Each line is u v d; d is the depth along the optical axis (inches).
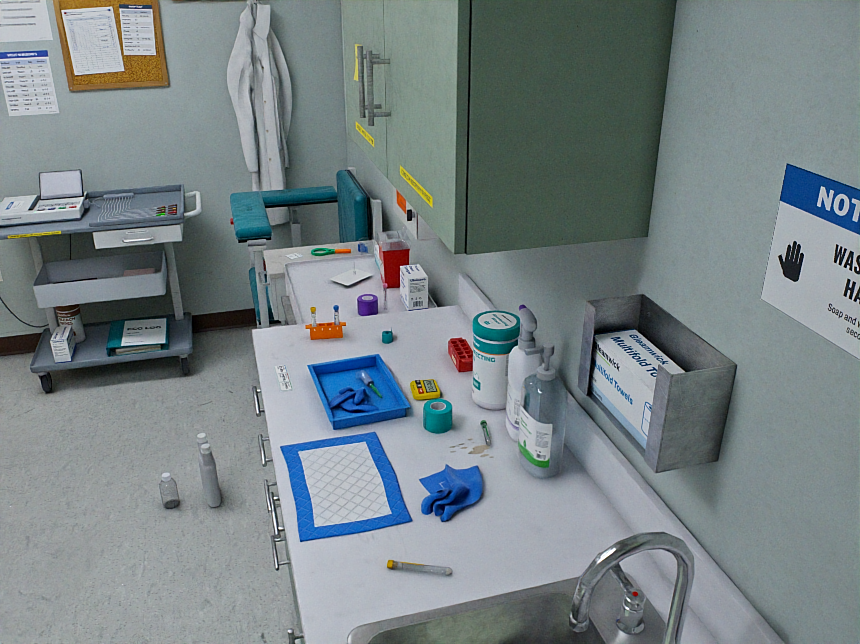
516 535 52.74
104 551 101.51
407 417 66.23
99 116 138.37
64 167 140.32
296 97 146.81
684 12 41.88
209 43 138.42
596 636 45.34
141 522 106.86
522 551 51.32
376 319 83.93
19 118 134.72
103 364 137.67
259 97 142.20
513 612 47.54
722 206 40.87
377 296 96.83
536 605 47.88
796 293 36.19
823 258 34.23
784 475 38.56
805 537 37.53
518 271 70.99
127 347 139.58
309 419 65.91
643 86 44.05
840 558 35.33
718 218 41.34
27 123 135.43
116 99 137.98
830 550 35.92
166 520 107.29
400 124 54.10
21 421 129.89
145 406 134.50
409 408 67.54
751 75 37.34
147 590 95.29
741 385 41.14
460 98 41.39
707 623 45.08
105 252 148.98
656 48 43.28
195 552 101.55
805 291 35.59
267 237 117.74
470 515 54.64
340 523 53.72
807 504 37.14
